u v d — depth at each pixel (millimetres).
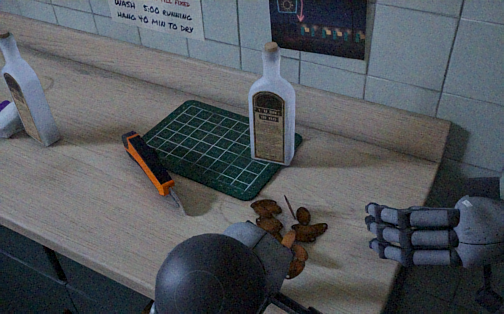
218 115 864
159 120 866
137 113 885
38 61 1049
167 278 315
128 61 957
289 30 755
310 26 733
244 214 687
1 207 718
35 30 1044
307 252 632
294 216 676
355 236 648
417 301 990
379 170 743
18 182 758
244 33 803
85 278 752
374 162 757
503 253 519
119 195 727
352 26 700
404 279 943
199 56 882
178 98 916
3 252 873
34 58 1060
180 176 752
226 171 752
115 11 917
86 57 1014
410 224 543
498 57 630
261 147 747
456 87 681
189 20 843
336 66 755
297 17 734
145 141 817
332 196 706
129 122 865
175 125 847
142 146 734
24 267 861
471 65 653
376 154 771
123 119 873
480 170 741
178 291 307
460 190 780
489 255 514
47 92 952
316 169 751
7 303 1102
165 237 661
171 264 319
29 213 706
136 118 873
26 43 1088
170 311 311
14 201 726
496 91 657
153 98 920
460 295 919
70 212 704
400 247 568
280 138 723
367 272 604
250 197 707
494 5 596
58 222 691
